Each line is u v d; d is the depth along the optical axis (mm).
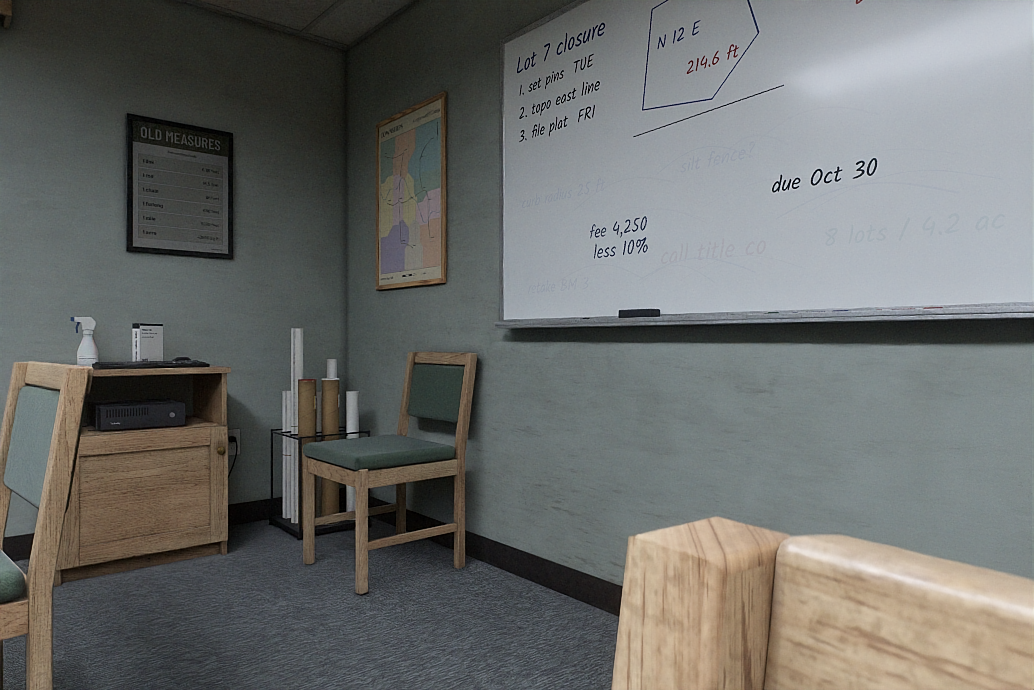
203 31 3246
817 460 1743
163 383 3145
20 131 2799
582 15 2347
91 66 2957
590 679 1830
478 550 2820
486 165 2779
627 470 2220
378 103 3448
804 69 1752
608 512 2282
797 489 1784
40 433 1380
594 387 2329
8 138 2774
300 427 3148
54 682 1808
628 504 2217
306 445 2732
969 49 1473
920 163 1547
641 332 2174
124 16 3035
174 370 2736
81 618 2223
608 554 2283
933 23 1526
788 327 1802
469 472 2872
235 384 3350
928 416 1549
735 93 1902
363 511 2429
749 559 173
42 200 2848
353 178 3653
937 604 145
